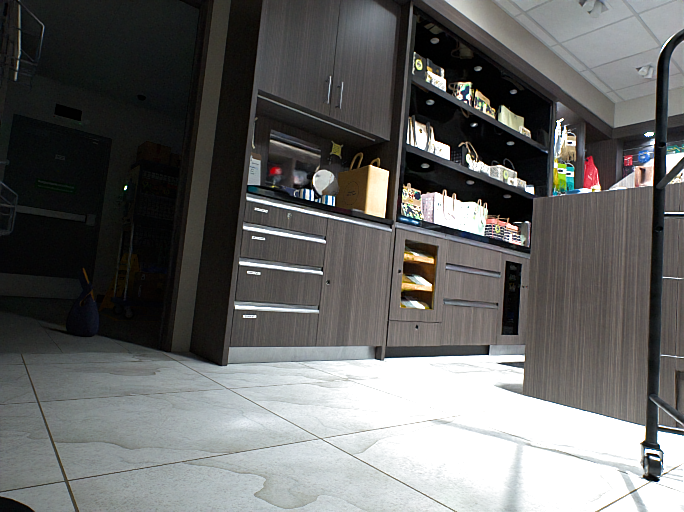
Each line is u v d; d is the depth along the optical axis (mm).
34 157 5252
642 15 3578
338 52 2747
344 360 2704
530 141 4039
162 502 821
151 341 2760
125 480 894
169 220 5623
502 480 1070
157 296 4057
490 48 3529
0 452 971
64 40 4344
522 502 959
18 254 5148
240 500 855
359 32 2856
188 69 4714
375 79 2940
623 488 1089
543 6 3578
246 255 2253
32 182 5237
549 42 4049
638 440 1529
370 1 2919
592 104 4718
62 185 5425
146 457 1015
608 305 1885
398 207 2963
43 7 3817
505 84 3982
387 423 1458
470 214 3464
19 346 2205
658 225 1246
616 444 1457
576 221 2031
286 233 2420
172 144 6149
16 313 3590
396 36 3068
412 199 3246
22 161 5179
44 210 5257
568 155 4747
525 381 2124
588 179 4999
